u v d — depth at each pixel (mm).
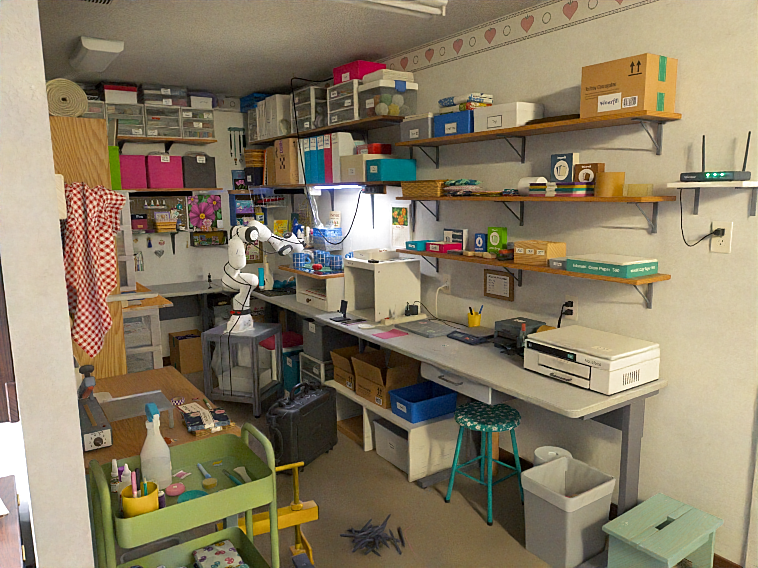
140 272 4901
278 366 4191
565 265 2474
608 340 2370
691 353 2266
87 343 1227
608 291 2548
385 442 3245
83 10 2719
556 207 2738
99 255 1243
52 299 1122
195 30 3076
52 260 1113
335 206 4493
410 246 3382
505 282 3042
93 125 2271
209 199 5128
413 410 3000
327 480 3047
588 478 2454
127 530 1310
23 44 1045
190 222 5062
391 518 2686
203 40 3280
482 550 2439
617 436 2584
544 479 2475
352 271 3738
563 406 2078
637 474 2356
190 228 5068
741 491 2160
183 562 1736
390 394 3128
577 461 2498
